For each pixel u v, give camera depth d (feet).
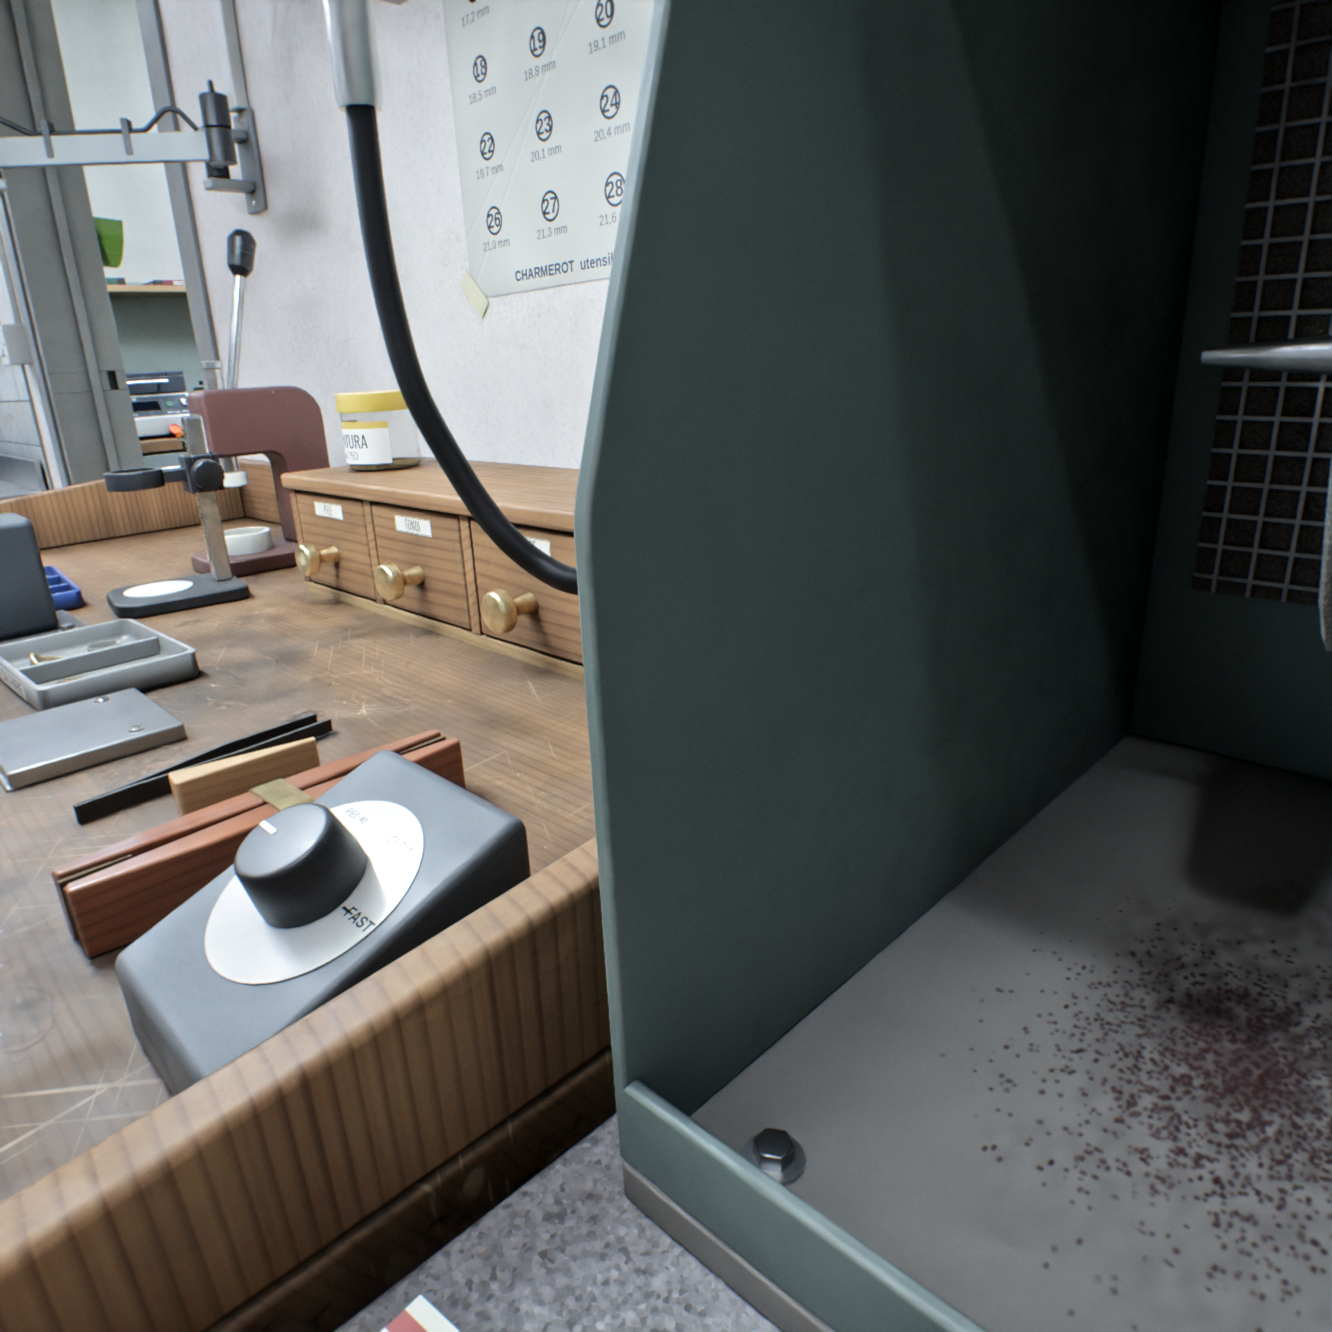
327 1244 0.606
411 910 0.719
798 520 0.601
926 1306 0.447
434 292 2.611
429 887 0.734
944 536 0.751
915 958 0.821
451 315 2.582
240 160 3.202
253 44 2.975
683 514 0.520
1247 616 1.119
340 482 2.153
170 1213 0.517
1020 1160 0.609
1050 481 0.886
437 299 2.609
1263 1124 0.623
